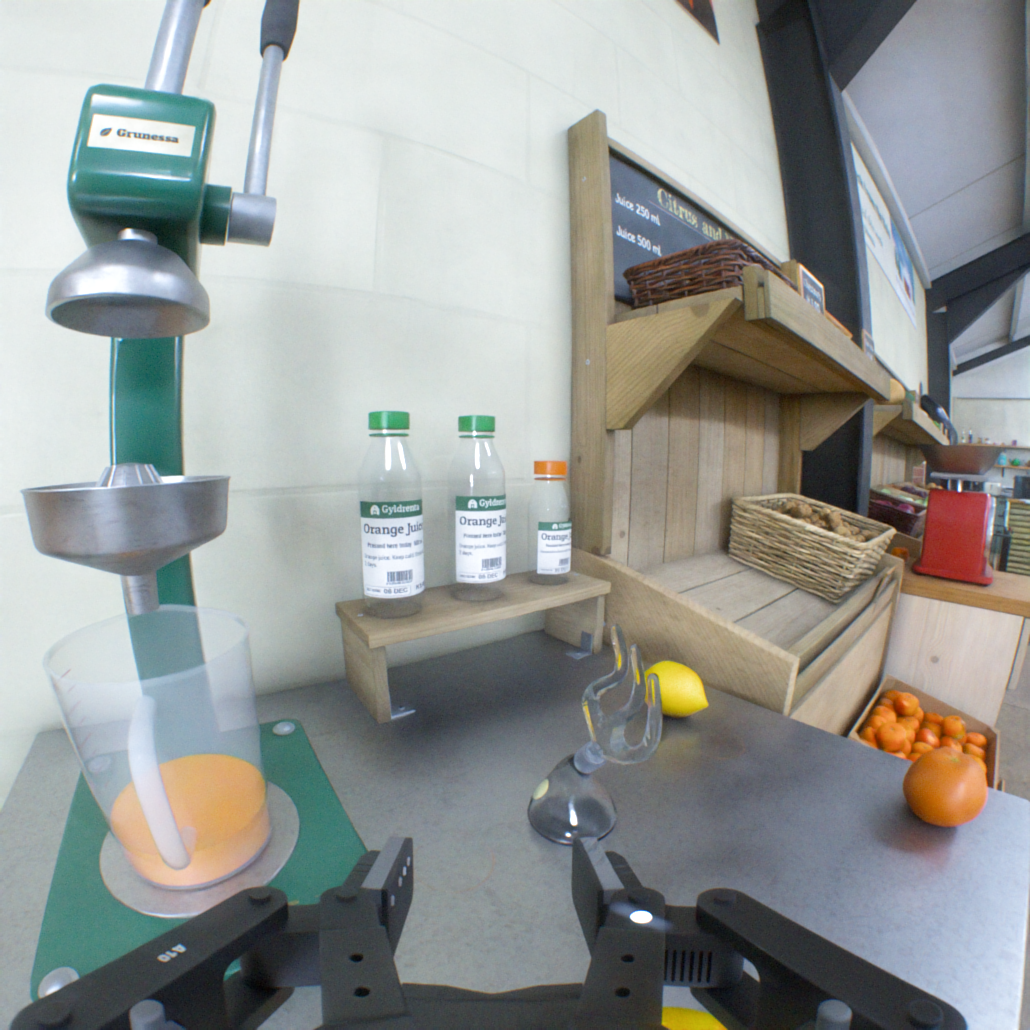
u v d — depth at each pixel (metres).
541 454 0.673
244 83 0.362
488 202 0.567
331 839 0.253
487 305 0.589
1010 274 2.609
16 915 0.154
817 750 0.359
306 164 0.424
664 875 0.247
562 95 0.614
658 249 0.754
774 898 0.215
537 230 0.620
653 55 0.736
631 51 0.697
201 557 0.427
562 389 0.682
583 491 0.685
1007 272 2.597
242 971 0.068
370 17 0.419
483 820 0.307
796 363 0.742
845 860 0.231
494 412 0.617
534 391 0.652
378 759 0.376
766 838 0.266
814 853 0.244
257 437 0.448
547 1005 0.053
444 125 0.510
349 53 0.418
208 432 0.418
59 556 0.158
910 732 0.727
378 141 0.466
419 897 0.234
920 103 1.534
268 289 0.430
